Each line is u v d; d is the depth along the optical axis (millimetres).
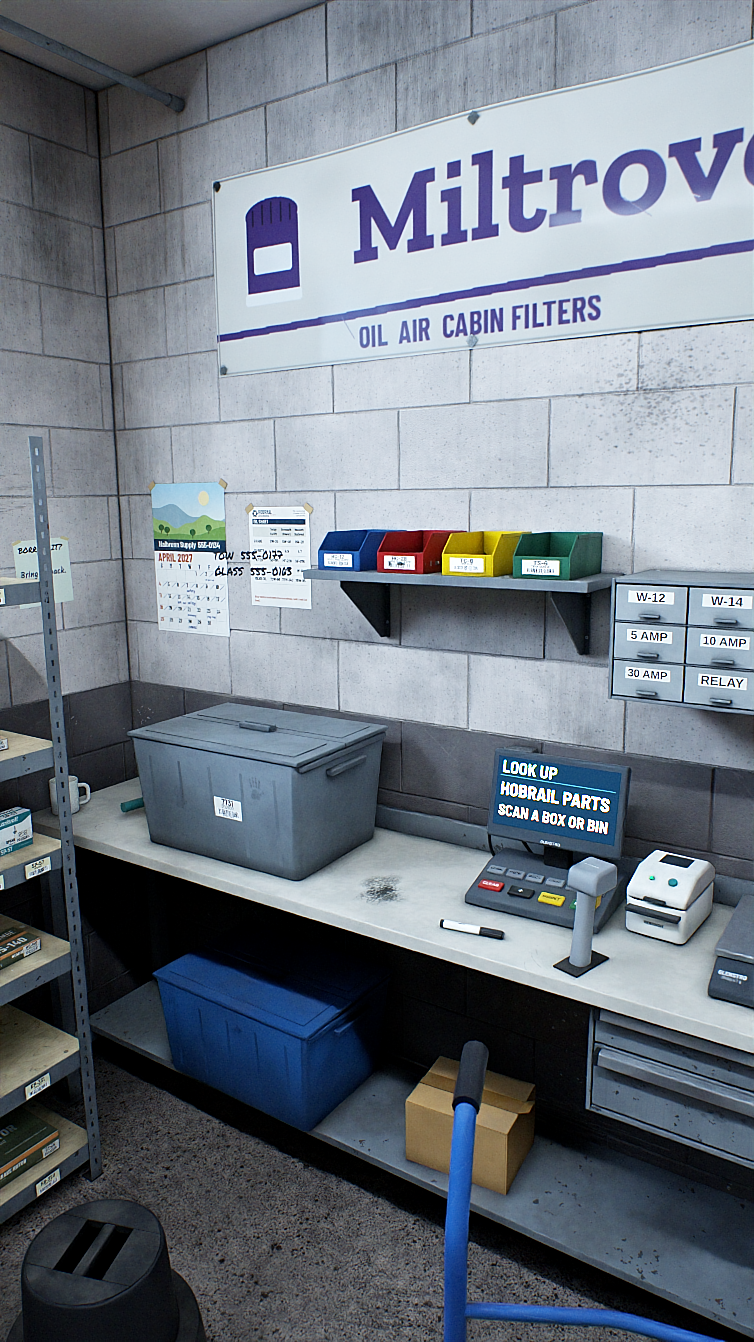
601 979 1651
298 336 2344
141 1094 2745
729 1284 1799
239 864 2179
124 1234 1834
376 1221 2246
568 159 1884
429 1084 2198
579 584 1795
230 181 2388
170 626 2789
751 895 1837
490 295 2035
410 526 2255
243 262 2404
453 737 2286
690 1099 1583
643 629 1726
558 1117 2297
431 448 2186
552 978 1660
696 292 1787
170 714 2856
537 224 1945
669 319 1824
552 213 1921
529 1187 2074
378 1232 2210
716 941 1783
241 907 2826
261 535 2527
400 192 2112
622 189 1831
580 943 1685
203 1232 2215
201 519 2644
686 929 1760
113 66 2455
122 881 2988
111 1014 2805
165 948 2992
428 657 2288
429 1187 2094
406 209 2112
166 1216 2266
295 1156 2477
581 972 1669
